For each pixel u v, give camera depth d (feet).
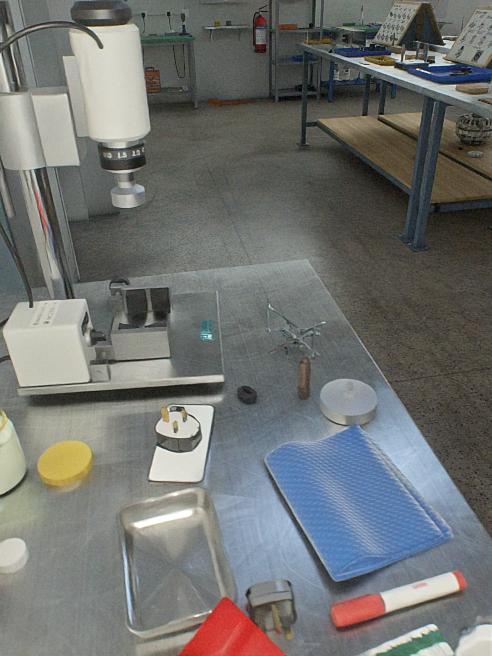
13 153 2.268
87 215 11.653
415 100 22.076
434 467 2.185
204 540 1.921
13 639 1.649
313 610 1.702
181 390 2.636
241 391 2.578
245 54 22.375
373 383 2.646
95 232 11.123
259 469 2.198
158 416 2.482
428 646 1.589
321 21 21.119
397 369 7.002
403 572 1.803
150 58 21.799
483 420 6.164
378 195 12.592
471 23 10.774
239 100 22.975
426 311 8.193
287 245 10.349
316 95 23.558
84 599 1.751
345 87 23.832
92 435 2.388
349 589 1.758
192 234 10.912
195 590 1.764
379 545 1.850
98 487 2.140
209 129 18.629
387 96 22.961
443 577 1.728
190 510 2.022
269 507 2.039
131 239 10.774
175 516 2.006
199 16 21.338
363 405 2.401
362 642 1.617
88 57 2.084
